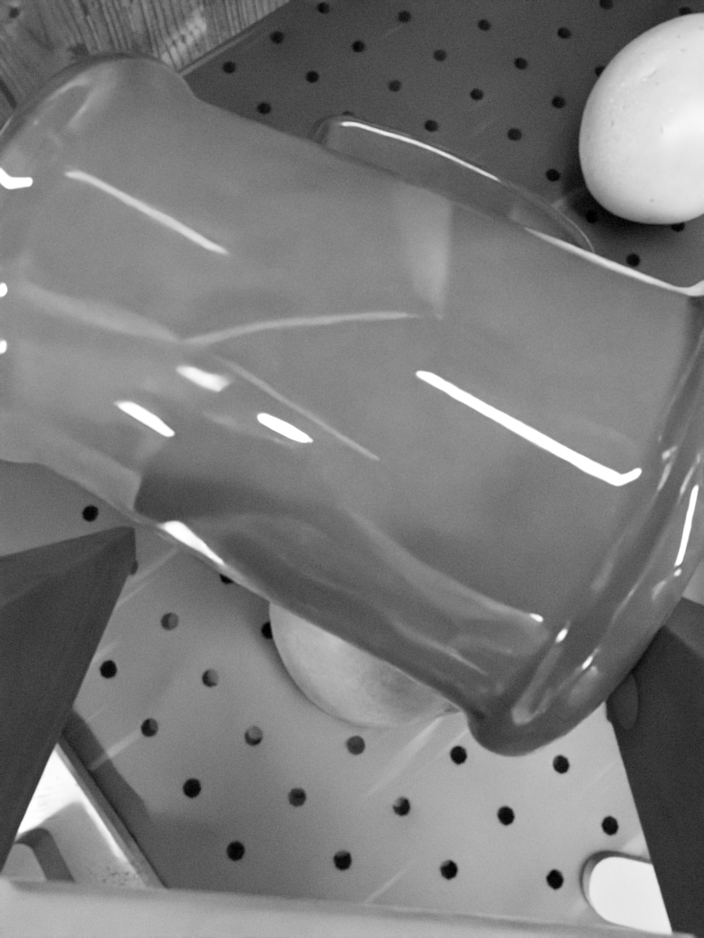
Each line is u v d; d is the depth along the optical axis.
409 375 0.092
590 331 0.095
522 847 0.233
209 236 0.098
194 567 0.249
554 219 0.168
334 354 0.093
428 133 0.293
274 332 0.094
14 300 0.103
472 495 0.091
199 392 0.097
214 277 0.096
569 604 0.091
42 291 0.101
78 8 0.243
